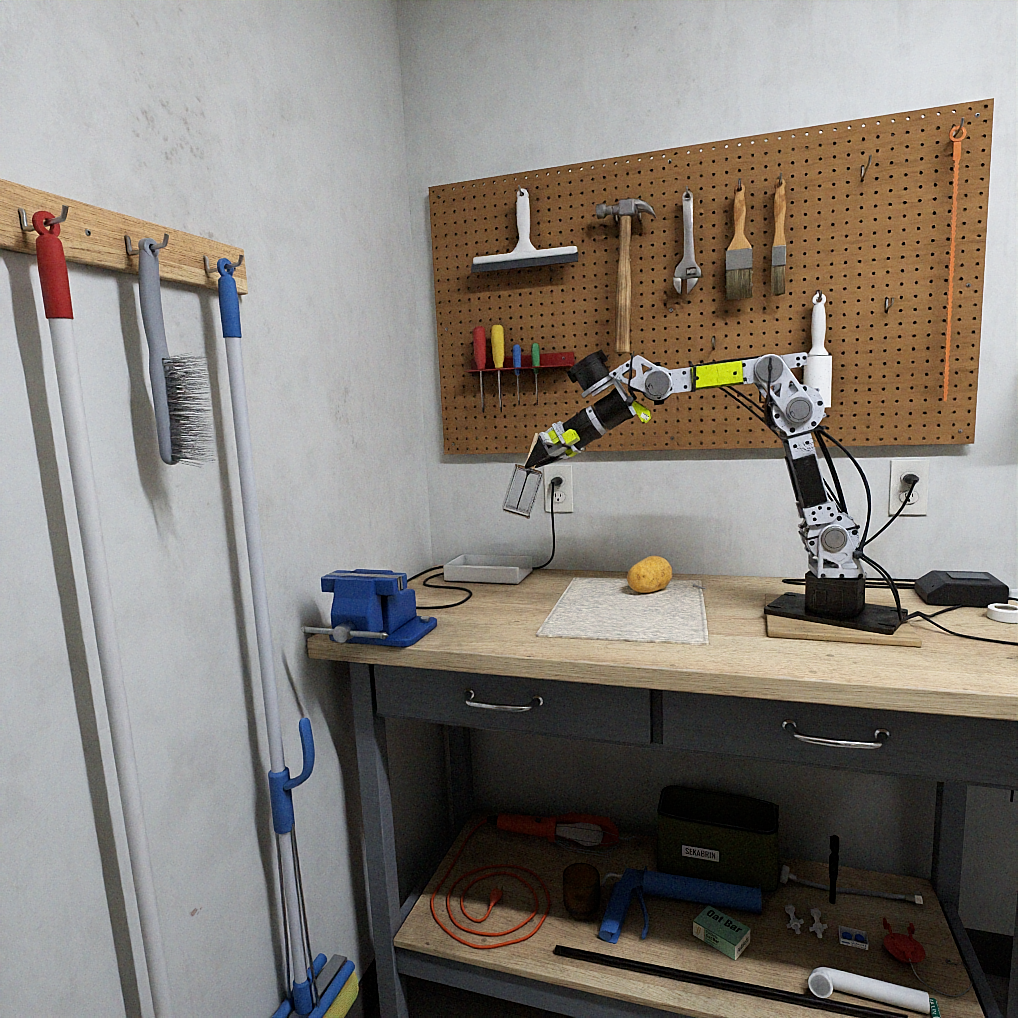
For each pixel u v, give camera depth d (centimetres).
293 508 120.5
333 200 131.8
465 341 161.4
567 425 121.8
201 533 99.6
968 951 127.6
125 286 86.8
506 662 110.4
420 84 157.1
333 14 131.3
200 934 99.7
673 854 147.5
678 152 140.0
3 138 72.0
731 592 139.0
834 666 99.6
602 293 149.5
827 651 105.4
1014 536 134.1
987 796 143.4
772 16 132.7
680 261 143.4
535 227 151.8
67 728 79.5
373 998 147.8
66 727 79.4
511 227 153.5
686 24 137.7
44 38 76.2
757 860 141.5
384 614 117.9
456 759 172.7
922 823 148.5
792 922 132.9
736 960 126.4
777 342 140.0
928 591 125.4
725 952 127.7
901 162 128.1
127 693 87.5
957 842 137.8
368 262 144.7
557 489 162.0
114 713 78.6
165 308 93.0
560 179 148.4
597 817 158.9
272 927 115.4
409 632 119.2
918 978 120.3
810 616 115.7
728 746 106.7
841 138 130.5
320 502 128.4
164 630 93.2
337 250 133.3
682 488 153.2
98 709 83.5
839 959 125.4
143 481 89.7
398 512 158.4
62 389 72.8
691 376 114.5
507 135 152.7
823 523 113.5
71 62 79.4
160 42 91.7
